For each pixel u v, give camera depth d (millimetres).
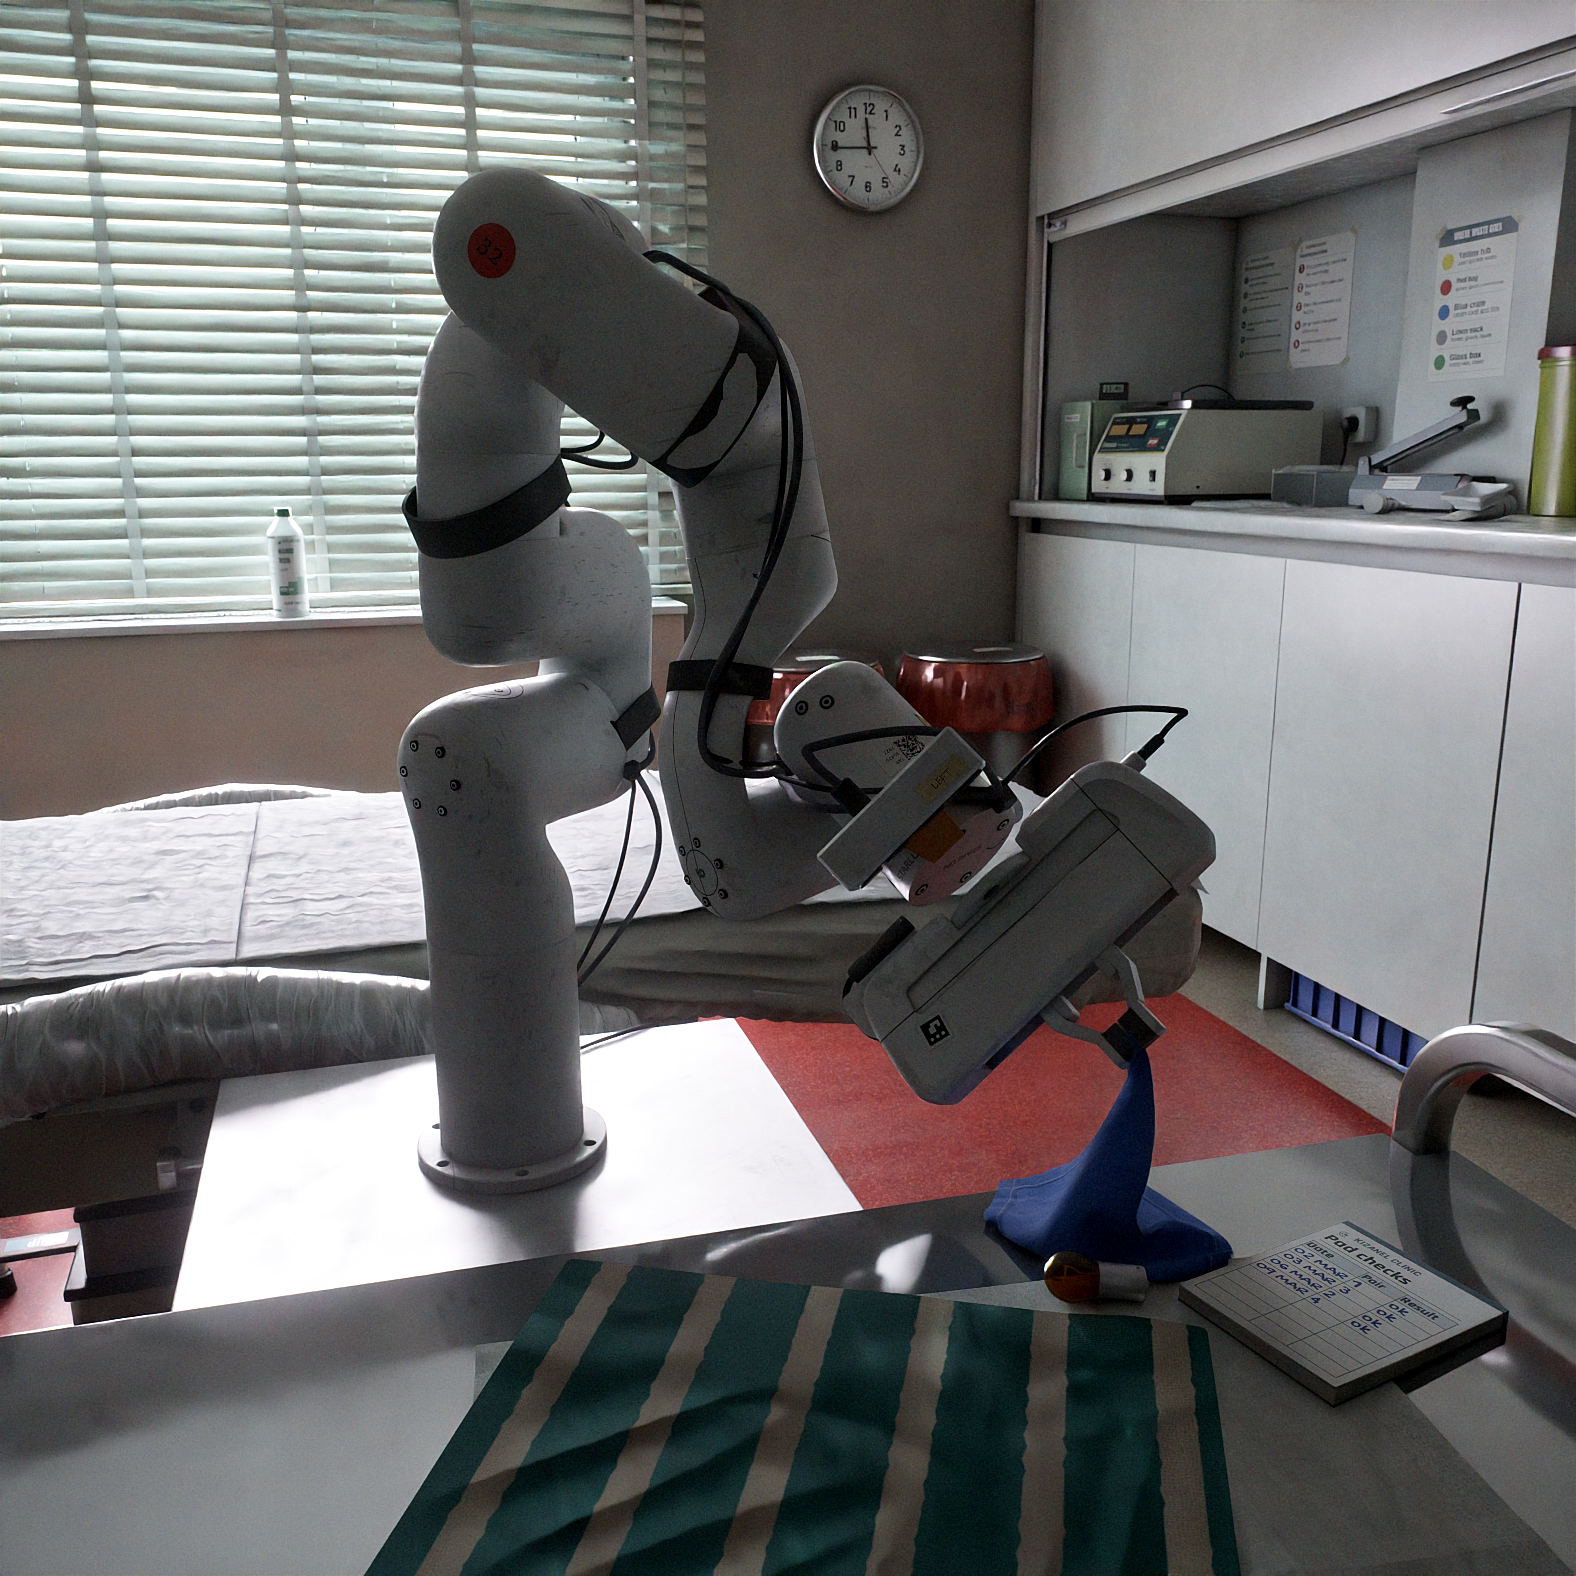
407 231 3016
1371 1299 620
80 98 2775
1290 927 2750
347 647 3051
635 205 3171
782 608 781
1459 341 2773
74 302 2853
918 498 3599
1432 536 2281
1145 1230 658
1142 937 1437
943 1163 2266
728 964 1298
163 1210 1416
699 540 787
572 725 885
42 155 2794
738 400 704
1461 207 2744
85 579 2967
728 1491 516
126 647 2914
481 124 3019
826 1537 494
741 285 3343
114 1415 562
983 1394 569
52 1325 1851
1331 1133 2360
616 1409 561
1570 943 2119
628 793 1723
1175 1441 539
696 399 700
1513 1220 701
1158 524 3026
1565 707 2095
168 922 1247
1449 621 2299
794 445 702
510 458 805
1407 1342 589
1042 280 3534
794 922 1323
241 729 3019
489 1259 817
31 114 2763
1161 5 2924
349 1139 963
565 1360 592
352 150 2965
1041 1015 710
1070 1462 531
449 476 804
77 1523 505
